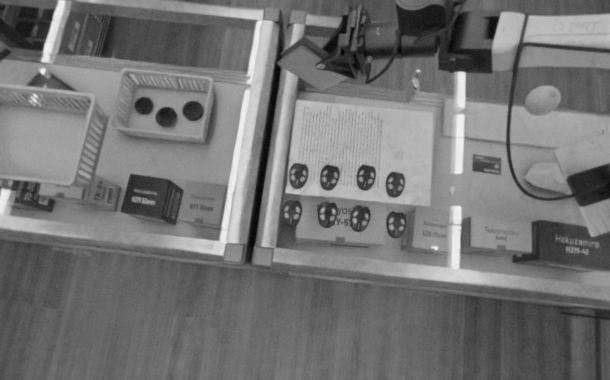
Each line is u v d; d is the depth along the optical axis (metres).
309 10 1.955
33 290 1.648
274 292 1.656
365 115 0.847
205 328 1.622
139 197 1.001
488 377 1.589
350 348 1.609
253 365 1.592
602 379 1.470
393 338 1.619
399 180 0.803
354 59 0.617
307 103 0.852
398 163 0.825
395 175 0.806
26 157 0.817
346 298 1.653
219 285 1.660
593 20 0.479
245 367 1.590
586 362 1.604
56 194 0.940
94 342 1.605
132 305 1.639
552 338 1.624
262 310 1.640
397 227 0.782
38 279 1.659
